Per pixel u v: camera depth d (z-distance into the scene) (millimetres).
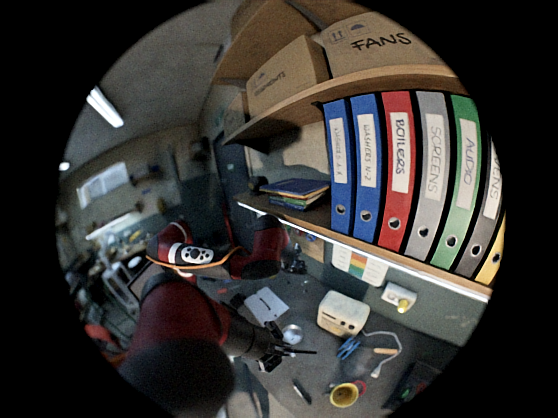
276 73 275
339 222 321
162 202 1958
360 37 86
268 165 881
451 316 182
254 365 412
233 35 250
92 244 1071
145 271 446
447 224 122
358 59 125
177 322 66
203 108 1641
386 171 243
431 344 213
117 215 1522
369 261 534
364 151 213
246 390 593
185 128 2072
